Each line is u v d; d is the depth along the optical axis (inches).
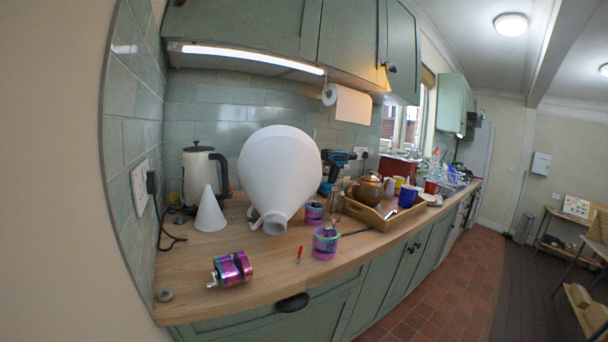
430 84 69.89
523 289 40.65
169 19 12.05
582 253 36.43
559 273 40.48
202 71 25.51
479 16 35.43
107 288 4.43
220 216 21.50
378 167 51.12
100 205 5.44
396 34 30.88
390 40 29.84
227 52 17.80
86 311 2.68
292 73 30.11
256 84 31.34
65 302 2.01
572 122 45.05
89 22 2.67
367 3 24.90
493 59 56.32
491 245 78.63
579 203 43.19
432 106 74.61
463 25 44.73
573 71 27.83
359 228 24.97
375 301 31.73
